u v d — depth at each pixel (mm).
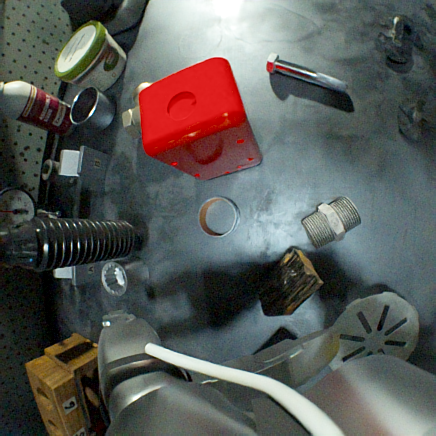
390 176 197
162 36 306
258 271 236
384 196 199
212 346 246
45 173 302
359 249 204
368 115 207
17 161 299
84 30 262
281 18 244
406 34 187
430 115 168
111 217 305
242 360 102
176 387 62
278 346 108
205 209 253
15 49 242
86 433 211
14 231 122
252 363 97
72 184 335
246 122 142
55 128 316
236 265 244
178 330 261
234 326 240
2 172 272
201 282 256
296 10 238
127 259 266
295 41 237
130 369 76
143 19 327
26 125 306
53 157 369
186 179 270
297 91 234
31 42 268
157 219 279
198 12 288
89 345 293
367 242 202
